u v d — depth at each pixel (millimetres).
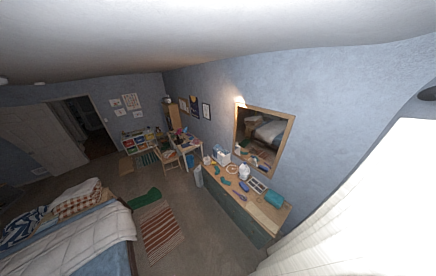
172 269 1232
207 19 354
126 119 3340
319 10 259
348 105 615
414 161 121
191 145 2533
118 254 979
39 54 445
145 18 311
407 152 142
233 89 1349
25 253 925
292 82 832
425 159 114
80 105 4489
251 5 271
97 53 598
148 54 829
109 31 355
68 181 2386
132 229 1266
